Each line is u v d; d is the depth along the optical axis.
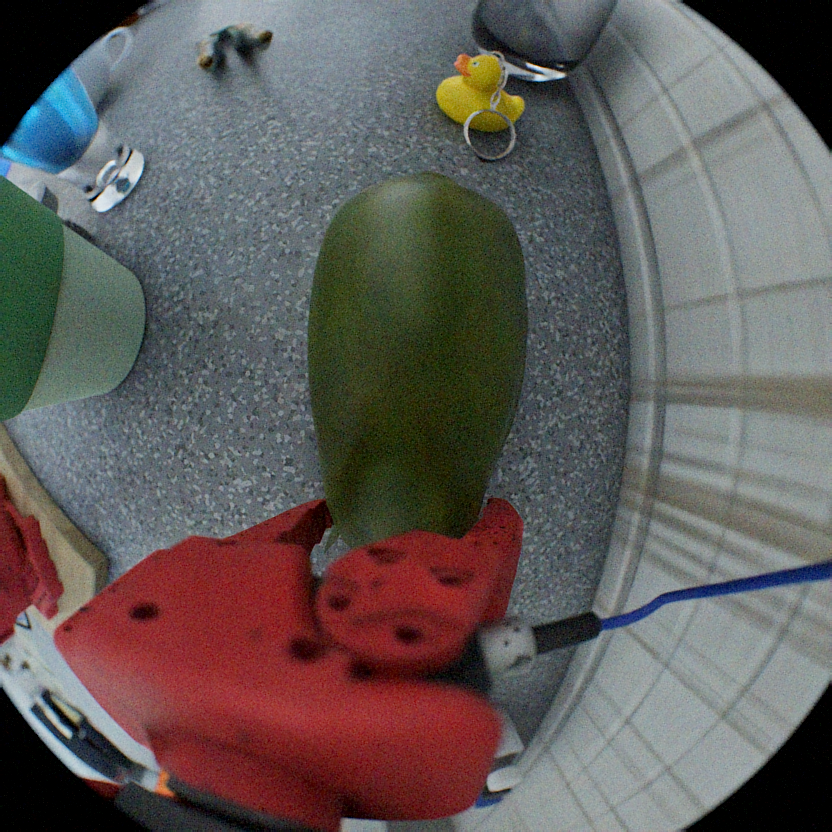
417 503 0.072
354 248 0.052
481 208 0.052
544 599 0.152
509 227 0.058
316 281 0.062
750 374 0.072
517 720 0.169
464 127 0.106
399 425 0.062
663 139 0.079
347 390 0.063
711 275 0.084
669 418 0.119
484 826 0.187
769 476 0.062
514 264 0.059
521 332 0.066
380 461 0.067
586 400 0.142
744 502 0.073
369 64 0.103
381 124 0.111
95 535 0.107
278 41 0.087
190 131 0.092
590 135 0.128
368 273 0.052
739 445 0.079
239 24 0.054
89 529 0.105
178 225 0.102
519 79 0.117
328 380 0.066
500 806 0.180
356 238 0.052
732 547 0.074
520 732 0.174
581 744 0.120
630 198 0.120
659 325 0.126
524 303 0.067
